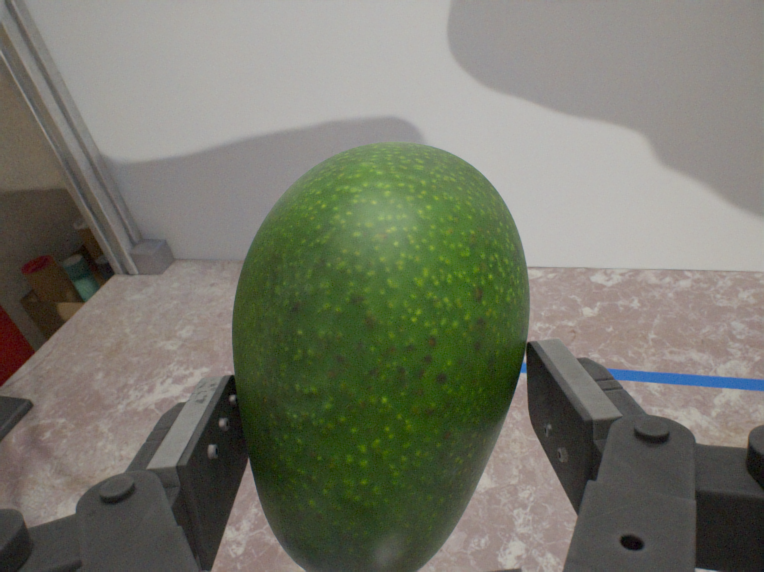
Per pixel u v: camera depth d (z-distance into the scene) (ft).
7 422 1.975
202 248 2.636
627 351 1.805
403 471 0.349
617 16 1.621
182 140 2.287
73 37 2.127
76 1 2.033
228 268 2.583
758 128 1.705
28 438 1.949
